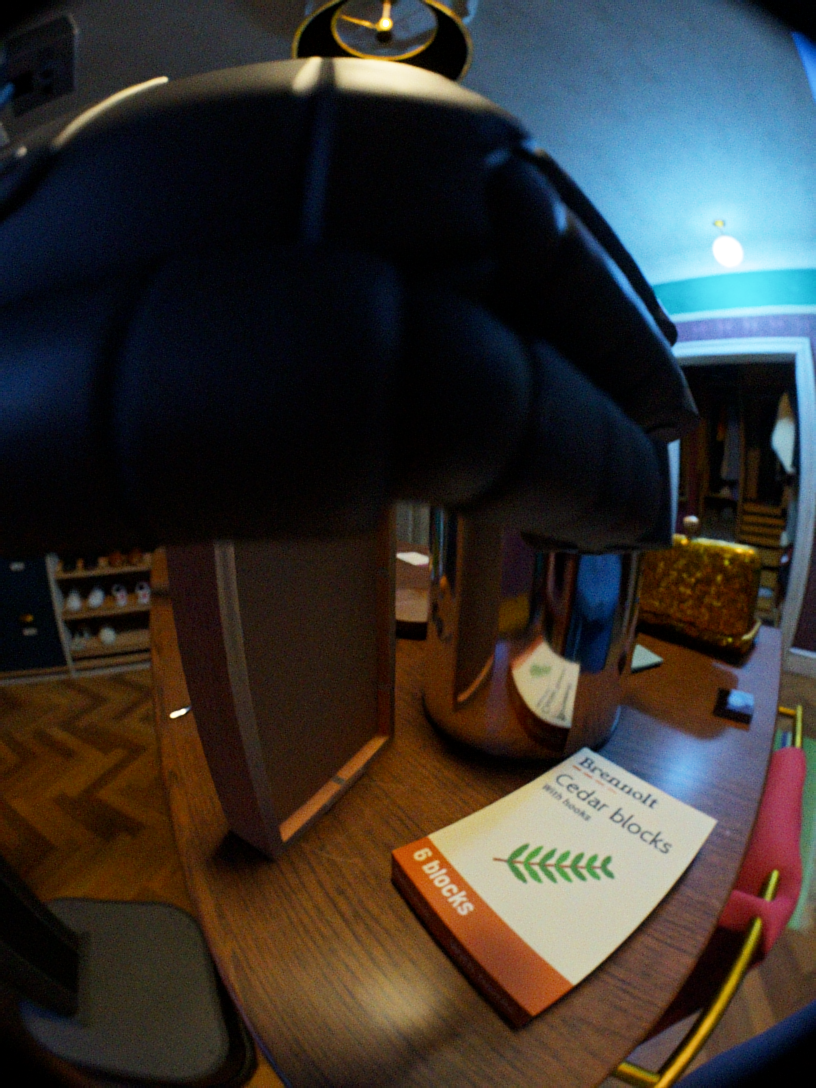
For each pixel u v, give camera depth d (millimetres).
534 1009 54
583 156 1143
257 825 142
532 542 66
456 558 234
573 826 142
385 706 246
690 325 1943
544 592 202
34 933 172
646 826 131
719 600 326
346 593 205
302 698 177
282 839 149
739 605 303
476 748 234
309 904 120
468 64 456
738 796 146
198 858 135
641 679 318
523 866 123
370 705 239
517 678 214
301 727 176
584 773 180
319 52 448
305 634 177
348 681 213
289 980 78
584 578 196
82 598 1765
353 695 219
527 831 144
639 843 121
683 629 389
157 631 418
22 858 496
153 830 841
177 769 199
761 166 649
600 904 95
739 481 2623
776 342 1446
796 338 1328
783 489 2553
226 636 124
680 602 372
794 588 1566
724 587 319
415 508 3473
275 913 112
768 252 1239
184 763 207
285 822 164
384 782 212
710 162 827
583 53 491
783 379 2020
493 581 215
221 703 132
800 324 1271
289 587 165
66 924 289
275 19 390
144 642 1867
